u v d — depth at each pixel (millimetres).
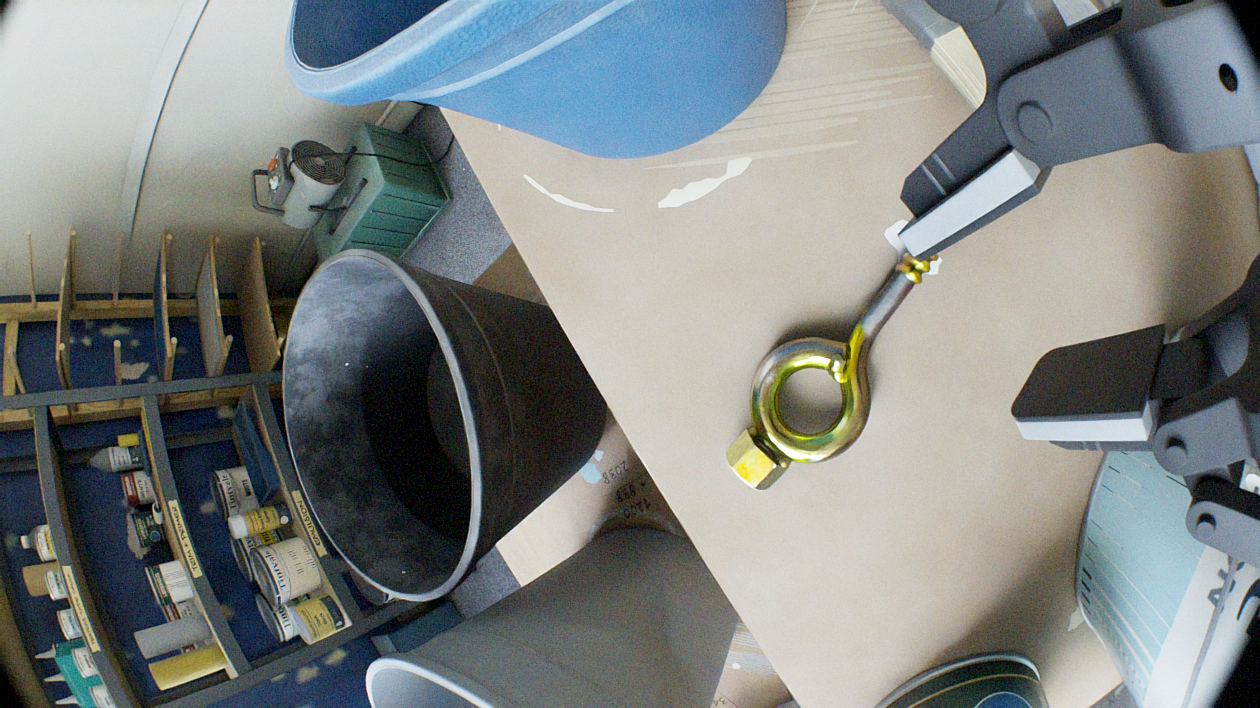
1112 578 70
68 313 600
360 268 330
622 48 91
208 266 1081
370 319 413
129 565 605
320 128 1163
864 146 144
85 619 259
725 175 168
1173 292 78
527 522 528
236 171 1043
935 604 133
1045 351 116
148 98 576
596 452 482
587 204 194
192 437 1023
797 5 148
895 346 144
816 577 157
